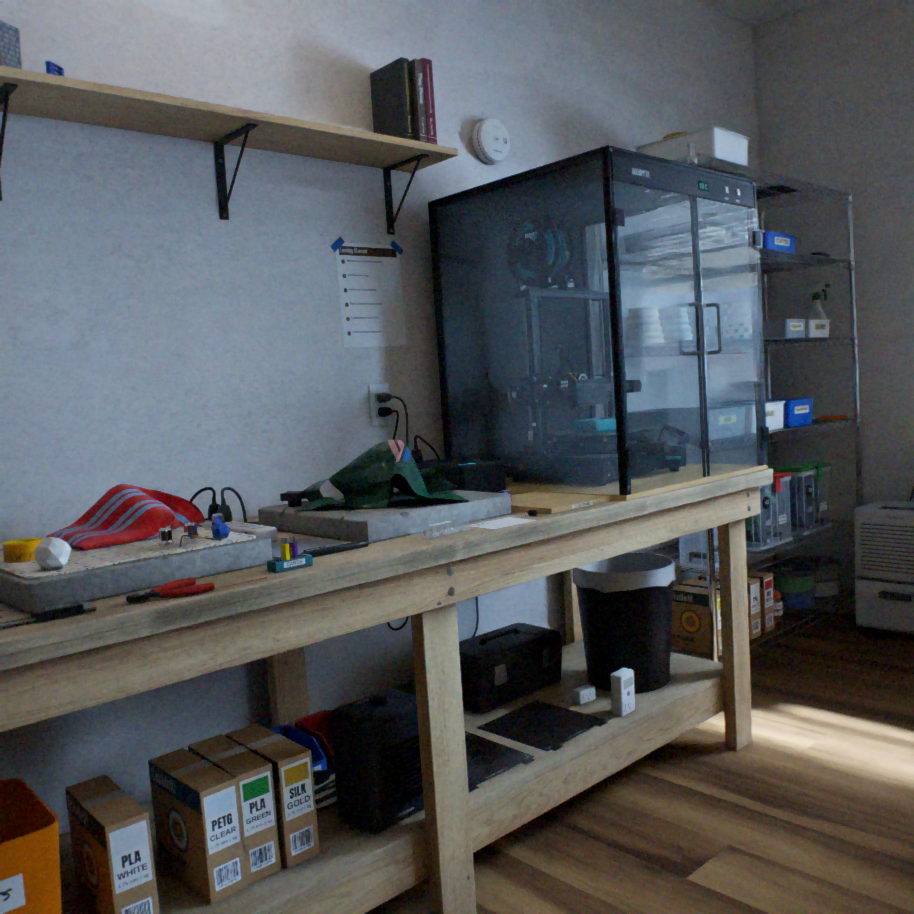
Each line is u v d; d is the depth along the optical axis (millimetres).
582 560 1873
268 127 1925
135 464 1893
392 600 1519
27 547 1350
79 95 1642
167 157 1933
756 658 3183
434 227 2338
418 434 2443
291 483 2163
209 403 2011
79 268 1806
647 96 3177
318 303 2212
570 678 2473
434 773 1640
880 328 3439
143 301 1901
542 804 1907
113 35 1845
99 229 1833
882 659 3070
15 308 1721
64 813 1792
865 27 3359
